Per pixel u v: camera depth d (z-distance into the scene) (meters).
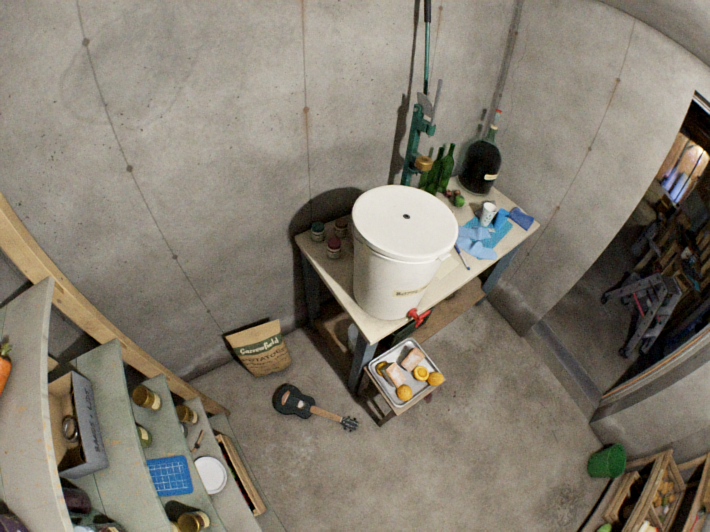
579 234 1.181
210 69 0.606
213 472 0.934
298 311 1.774
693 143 2.908
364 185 1.291
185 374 1.580
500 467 1.289
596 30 0.554
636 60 0.466
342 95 0.888
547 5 0.679
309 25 0.639
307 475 1.335
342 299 1.054
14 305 0.353
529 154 1.284
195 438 1.021
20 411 0.228
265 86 0.732
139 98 0.547
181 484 0.641
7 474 0.148
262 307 1.535
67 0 0.225
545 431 1.387
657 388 0.818
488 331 1.909
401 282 0.793
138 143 0.634
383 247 0.708
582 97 0.833
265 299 1.499
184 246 0.982
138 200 0.751
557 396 1.533
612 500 0.812
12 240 0.307
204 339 1.445
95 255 0.762
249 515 0.830
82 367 0.574
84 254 0.730
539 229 1.429
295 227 1.248
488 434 1.439
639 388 1.023
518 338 1.859
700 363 0.515
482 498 1.178
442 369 1.743
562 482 1.124
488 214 1.254
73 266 0.723
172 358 1.399
